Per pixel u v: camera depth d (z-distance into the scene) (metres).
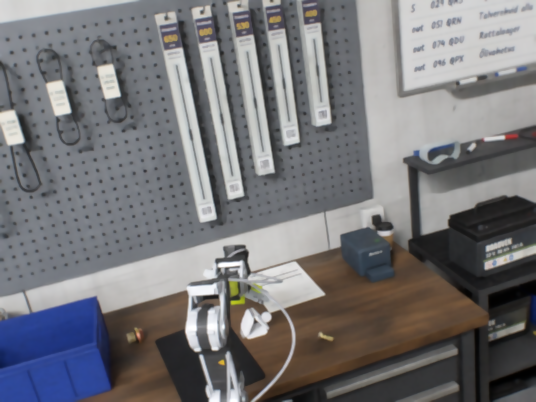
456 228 2.106
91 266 2.040
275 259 2.279
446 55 2.201
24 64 1.769
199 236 2.128
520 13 2.240
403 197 2.367
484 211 2.121
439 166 2.139
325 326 1.835
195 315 1.185
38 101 1.815
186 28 1.879
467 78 2.258
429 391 1.851
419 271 2.066
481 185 2.467
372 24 2.087
